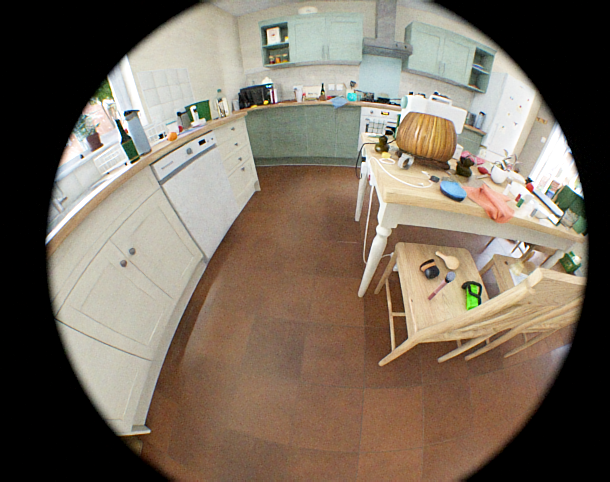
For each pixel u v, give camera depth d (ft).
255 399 2.235
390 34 3.685
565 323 1.052
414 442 1.617
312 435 1.871
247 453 1.601
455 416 1.744
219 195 4.014
